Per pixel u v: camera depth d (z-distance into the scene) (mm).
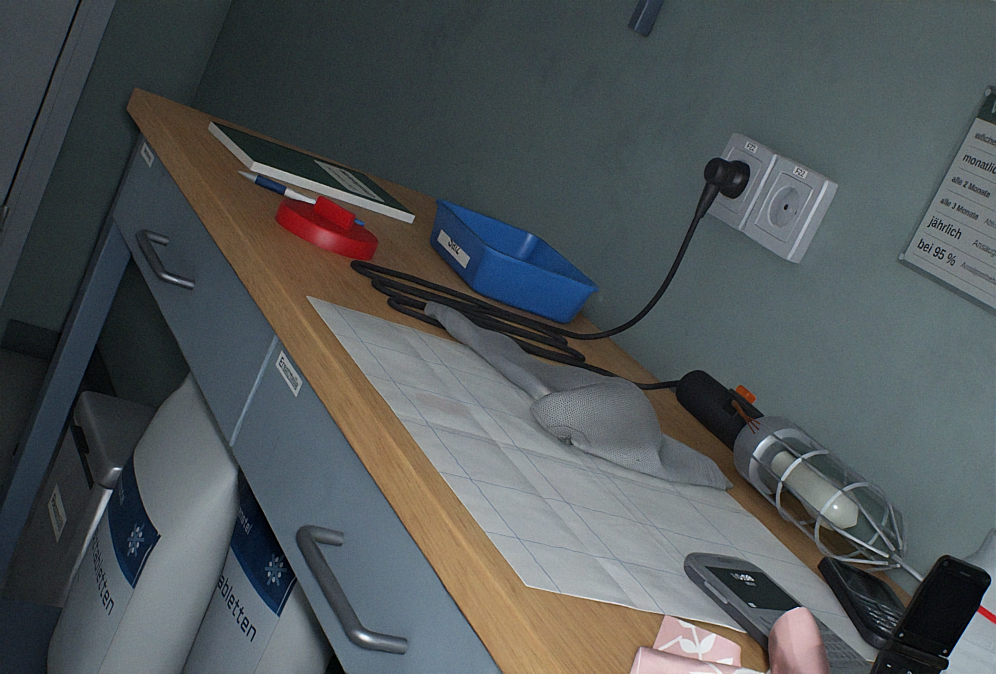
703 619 857
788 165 1359
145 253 1416
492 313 1393
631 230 1576
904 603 1088
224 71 2988
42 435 1787
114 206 1731
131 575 1590
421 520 861
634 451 1085
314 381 1048
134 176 1660
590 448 1073
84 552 1964
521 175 1815
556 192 1732
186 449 1619
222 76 2990
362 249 1368
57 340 3216
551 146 1771
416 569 876
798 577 1028
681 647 710
